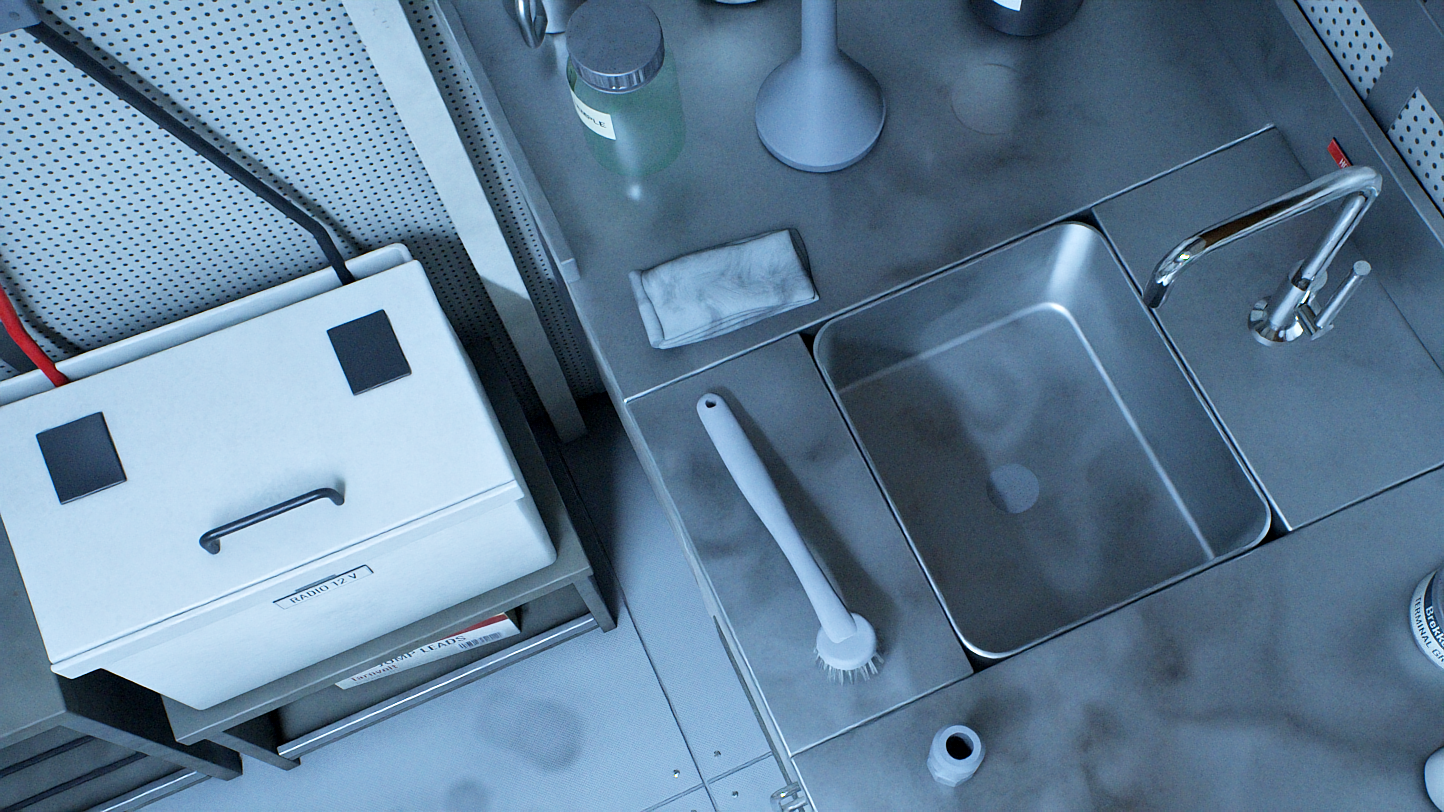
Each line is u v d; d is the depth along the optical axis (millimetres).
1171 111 1093
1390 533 981
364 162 1378
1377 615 963
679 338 1025
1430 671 950
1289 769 929
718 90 1104
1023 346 1169
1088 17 1121
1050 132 1089
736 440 990
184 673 1446
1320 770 929
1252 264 1050
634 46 978
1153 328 1039
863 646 921
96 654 1290
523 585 1604
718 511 992
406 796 1828
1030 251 1081
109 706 1537
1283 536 983
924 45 1115
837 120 1049
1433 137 953
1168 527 1117
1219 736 937
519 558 1548
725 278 1030
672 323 1023
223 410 1365
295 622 1447
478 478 1341
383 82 1218
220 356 1383
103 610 1302
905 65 1110
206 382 1375
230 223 1379
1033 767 931
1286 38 1031
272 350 1385
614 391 1650
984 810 922
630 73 972
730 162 1084
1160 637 959
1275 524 999
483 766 1839
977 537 1116
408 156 1396
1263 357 1025
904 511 1123
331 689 1824
